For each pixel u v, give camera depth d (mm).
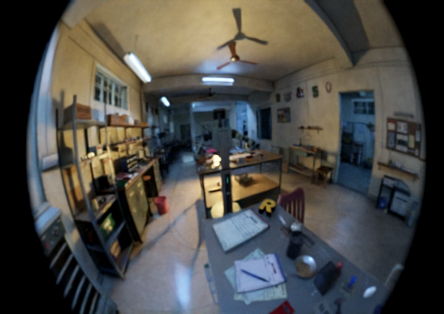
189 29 1609
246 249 535
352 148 3631
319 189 2428
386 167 811
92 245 581
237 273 399
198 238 1641
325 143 2710
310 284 273
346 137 3964
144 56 1928
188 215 2180
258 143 6445
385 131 868
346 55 1185
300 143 3579
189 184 3571
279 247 505
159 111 5437
